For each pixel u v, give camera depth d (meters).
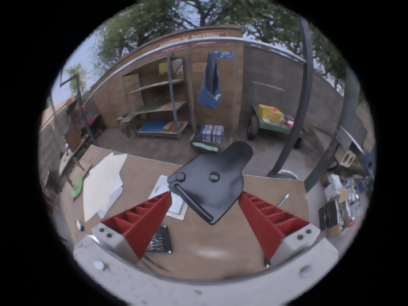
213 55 0.882
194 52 1.072
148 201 0.093
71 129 0.402
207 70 1.081
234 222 0.228
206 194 0.119
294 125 0.198
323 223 0.452
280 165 0.283
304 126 2.054
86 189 0.246
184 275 0.118
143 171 0.352
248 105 2.542
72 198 0.159
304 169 1.208
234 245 0.182
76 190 0.192
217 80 1.171
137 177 0.331
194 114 1.635
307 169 1.200
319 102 1.541
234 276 0.112
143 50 0.978
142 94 1.683
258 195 0.278
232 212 0.249
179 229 0.216
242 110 2.687
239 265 0.137
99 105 1.998
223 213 0.106
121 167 0.364
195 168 0.139
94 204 0.207
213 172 0.135
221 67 1.208
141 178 0.329
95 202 0.215
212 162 0.146
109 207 0.223
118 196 0.262
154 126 1.896
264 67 1.678
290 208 0.227
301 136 1.274
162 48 0.131
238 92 1.439
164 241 0.181
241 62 1.075
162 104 1.632
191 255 0.165
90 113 1.984
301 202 0.230
